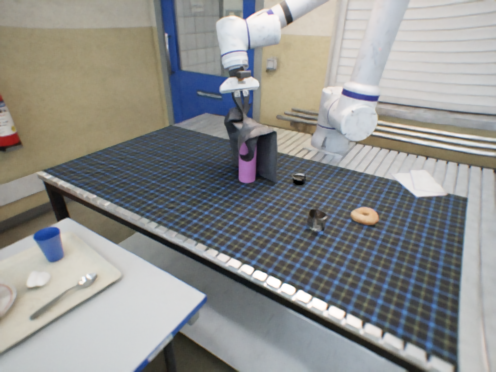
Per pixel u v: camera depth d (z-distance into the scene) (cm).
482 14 175.5
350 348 131.6
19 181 233.9
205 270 169.2
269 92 250.4
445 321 74.7
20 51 215.2
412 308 77.6
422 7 185.6
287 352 129.8
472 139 183.6
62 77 239.5
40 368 73.7
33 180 241.4
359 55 128.4
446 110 198.3
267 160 127.9
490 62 180.0
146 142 171.7
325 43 212.3
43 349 77.3
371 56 124.7
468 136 184.2
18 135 215.3
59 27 229.5
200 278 164.3
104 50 260.1
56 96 239.7
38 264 101.6
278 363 125.8
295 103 241.8
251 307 148.7
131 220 111.0
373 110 132.5
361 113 132.4
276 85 244.5
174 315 85.0
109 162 149.0
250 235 101.4
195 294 91.1
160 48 294.4
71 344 78.1
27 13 213.9
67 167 143.9
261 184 131.4
